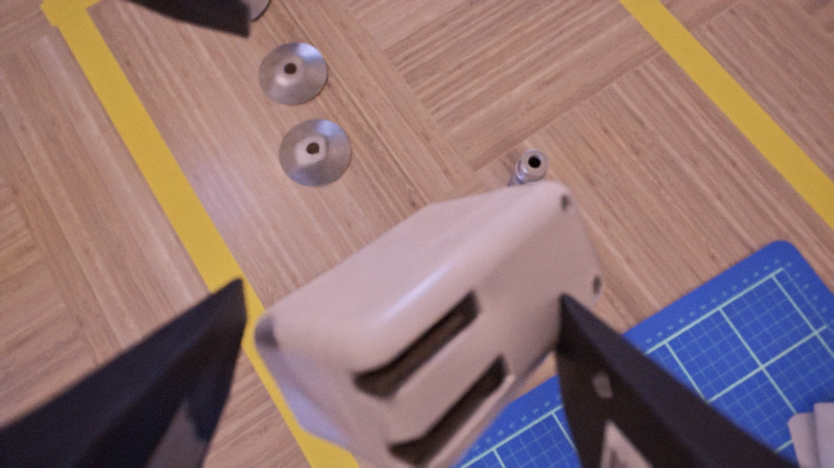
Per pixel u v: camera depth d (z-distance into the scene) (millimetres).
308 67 442
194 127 440
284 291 403
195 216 420
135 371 67
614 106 436
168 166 431
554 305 97
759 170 419
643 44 450
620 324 391
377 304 79
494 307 87
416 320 77
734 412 370
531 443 368
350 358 74
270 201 422
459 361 81
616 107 436
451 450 78
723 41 449
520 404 375
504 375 90
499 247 90
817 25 451
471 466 365
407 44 455
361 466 370
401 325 75
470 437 81
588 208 414
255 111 442
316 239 413
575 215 104
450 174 424
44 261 413
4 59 461
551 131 431
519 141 430
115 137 439
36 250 416
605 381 78
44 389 388
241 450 374
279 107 443
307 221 417
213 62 455
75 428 57
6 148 439
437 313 79
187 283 406
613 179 420
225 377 88
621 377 74
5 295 407
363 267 104
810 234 405
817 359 378
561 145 428
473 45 454
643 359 78
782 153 422
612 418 77
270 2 469
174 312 401
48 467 52
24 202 426
